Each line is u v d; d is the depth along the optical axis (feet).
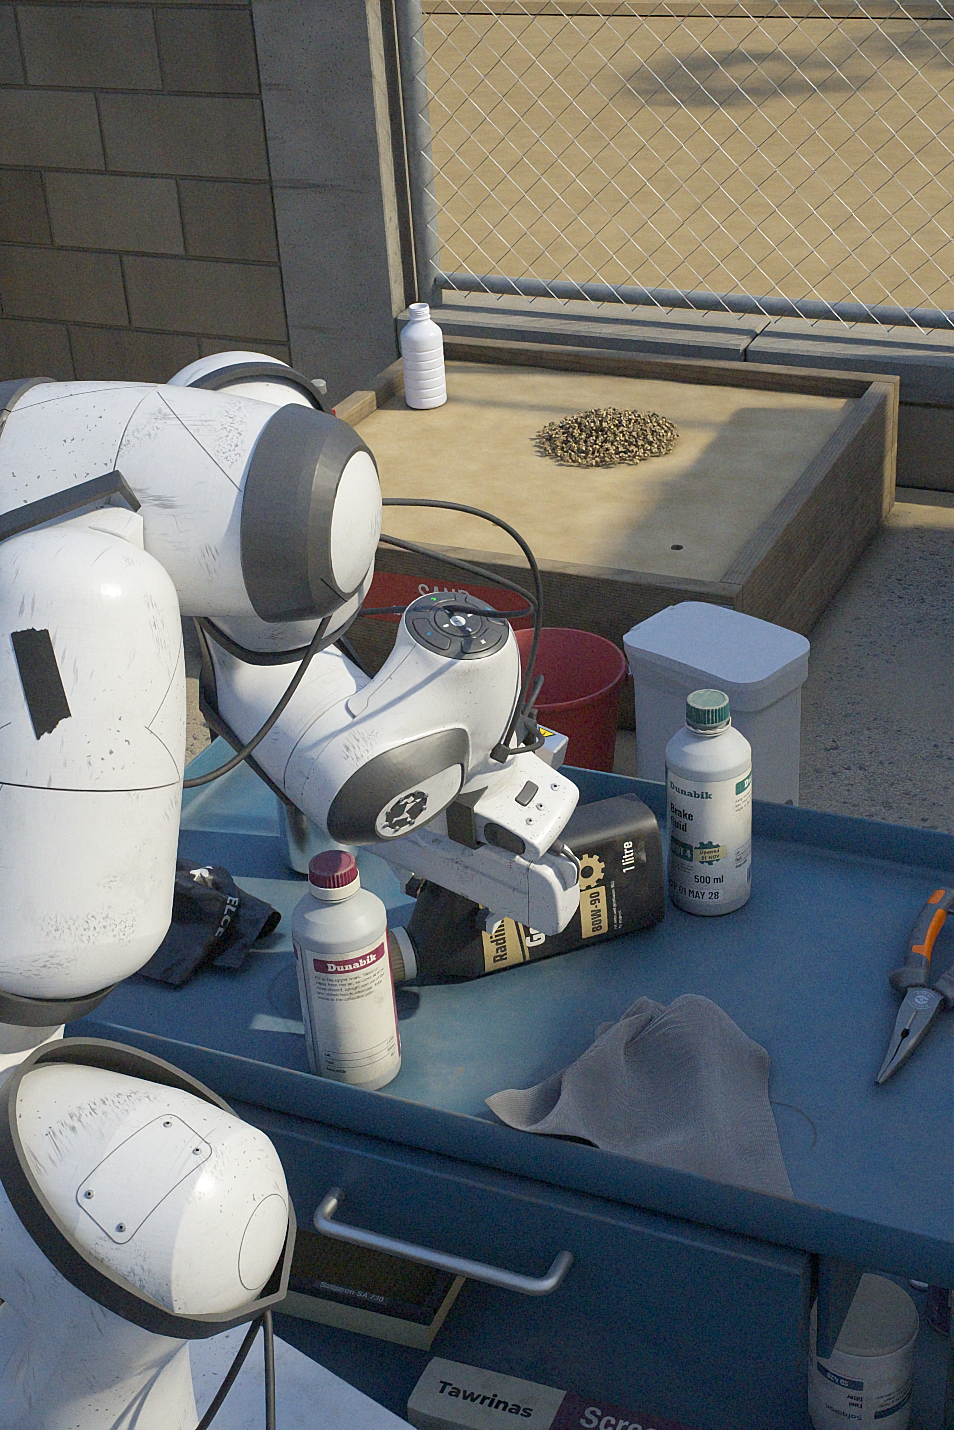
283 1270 3.002
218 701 4.440
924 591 13.283
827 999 5.080
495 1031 5.053
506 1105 4.613
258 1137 2.988
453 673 4.271
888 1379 5.118
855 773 11.364
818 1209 4.261
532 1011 5.114
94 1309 2.901
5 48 16.228
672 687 10.254
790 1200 4.286
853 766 11.430
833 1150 4.600
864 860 5.599
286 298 16.223
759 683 9.926
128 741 2.877
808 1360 5.274
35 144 16.544
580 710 10.652
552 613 11.770
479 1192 4.622
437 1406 5.408
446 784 4.364
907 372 14.311
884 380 13.946
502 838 4.626
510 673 4.374
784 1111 4.725
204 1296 2.867
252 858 5.814
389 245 15.624
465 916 5.114
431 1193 4.693
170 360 17.003
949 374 14.189
